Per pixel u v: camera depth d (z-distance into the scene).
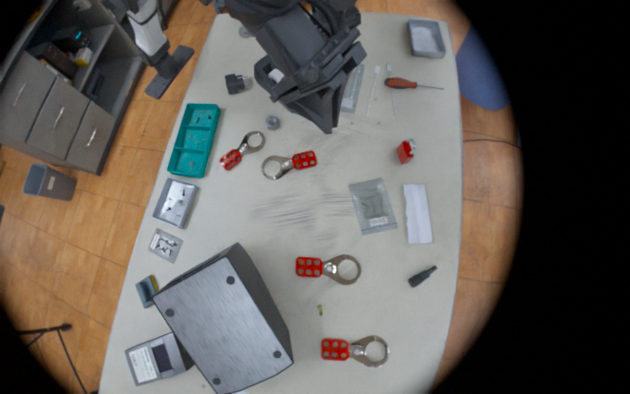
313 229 0.502
